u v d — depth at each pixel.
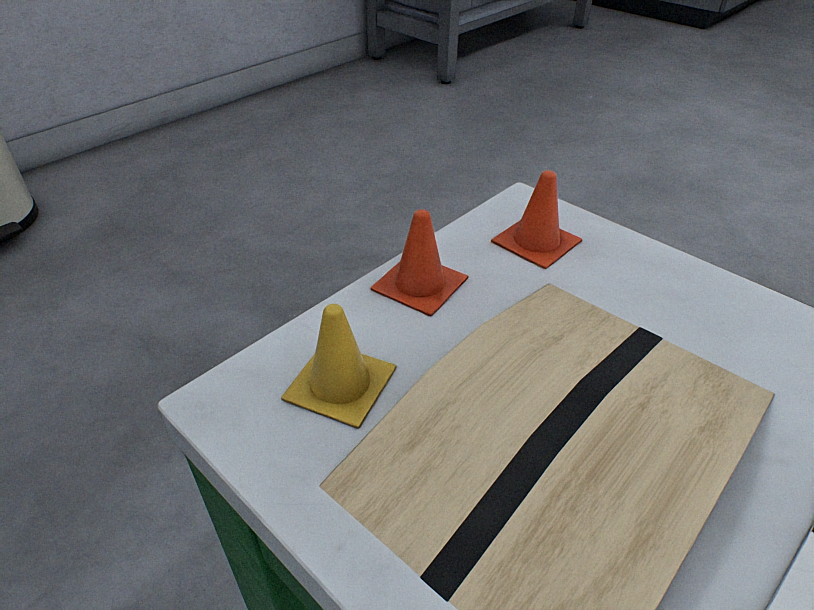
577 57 2.362
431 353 0.440
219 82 1.966
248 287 1.281
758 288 0.497
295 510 0.344
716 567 0.320
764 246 1.397
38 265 1.339
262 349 0.442
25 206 1.439
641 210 1.515
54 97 1.638
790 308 0.478
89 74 1.676
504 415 0.369
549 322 0.447
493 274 0.510
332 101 2.032
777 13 2.820
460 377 0.393
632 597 0.295
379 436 0.372
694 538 0.309
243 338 1.164
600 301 0.484
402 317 0.469
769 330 0.459
